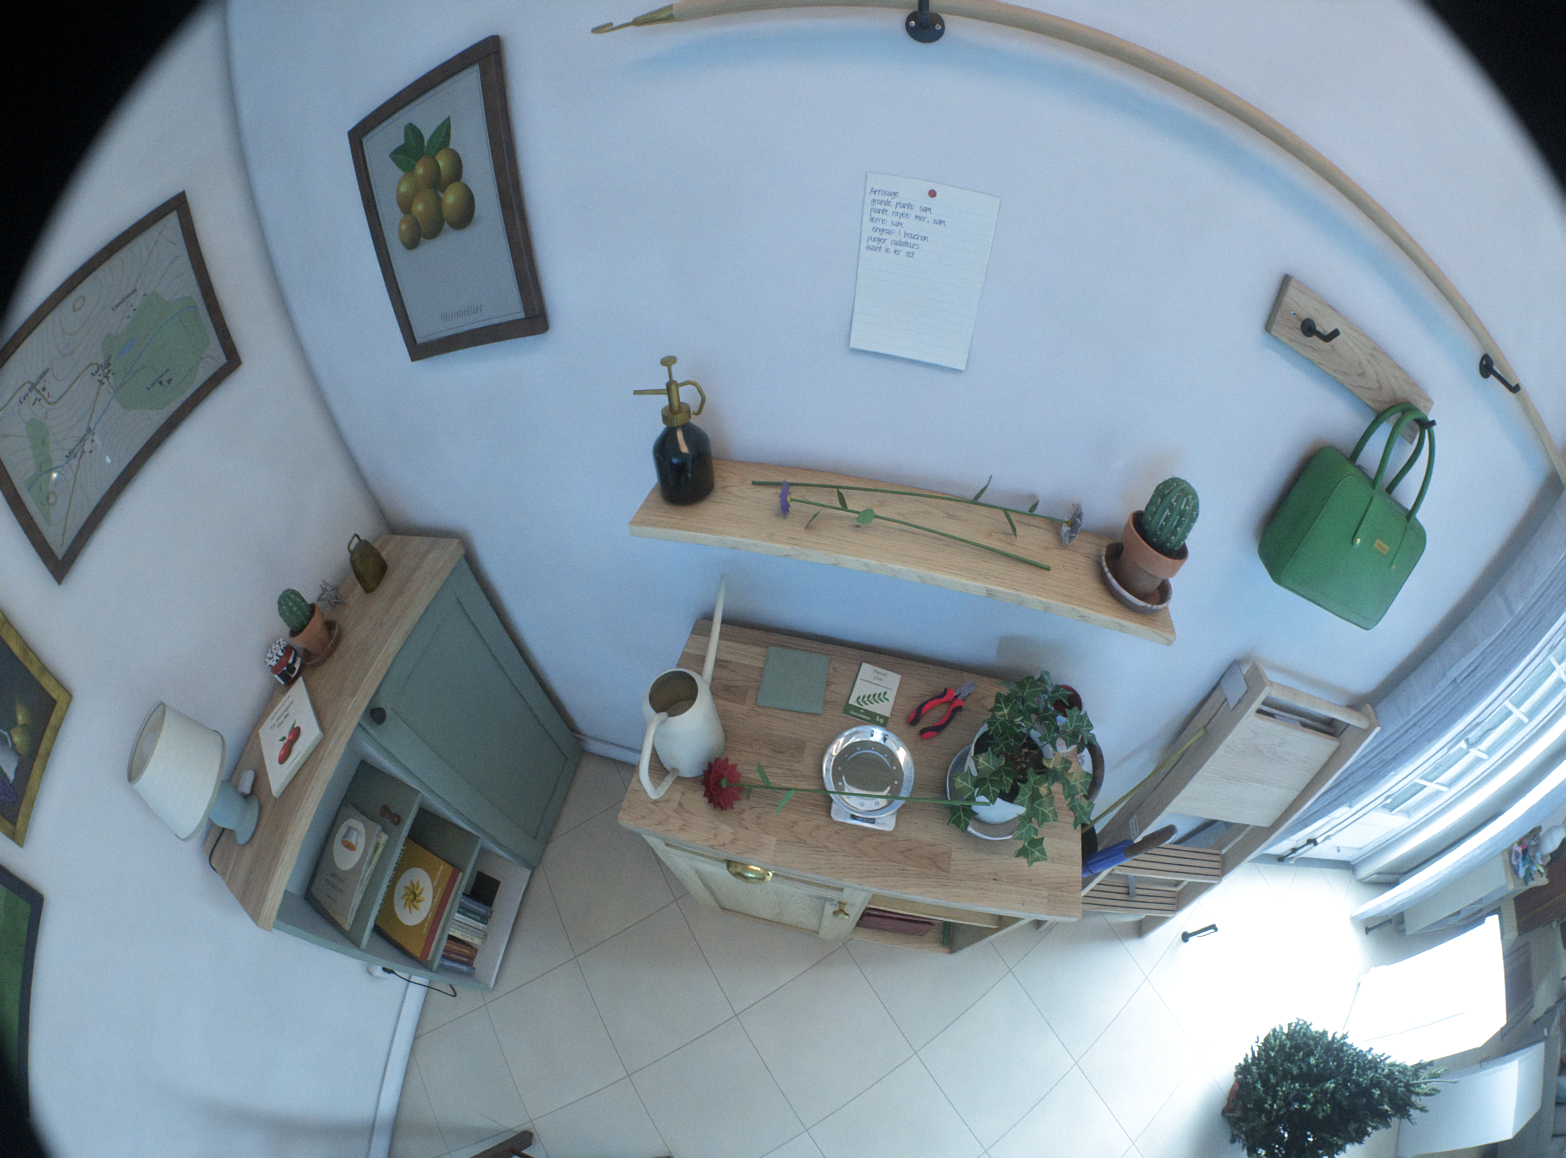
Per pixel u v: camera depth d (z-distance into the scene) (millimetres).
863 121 326
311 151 228
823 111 322
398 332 559
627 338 578
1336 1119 558
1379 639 565
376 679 748
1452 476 284
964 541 610
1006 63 238
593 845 1596
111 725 252
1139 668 849
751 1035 1302
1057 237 376
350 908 752
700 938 1455
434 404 687
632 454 740
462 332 551
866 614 924
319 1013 768
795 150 363
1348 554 404
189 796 358
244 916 578
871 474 692
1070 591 590
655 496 669
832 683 931
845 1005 1358
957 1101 1188
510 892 1399
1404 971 876
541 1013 1275
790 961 1429
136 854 292
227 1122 325
